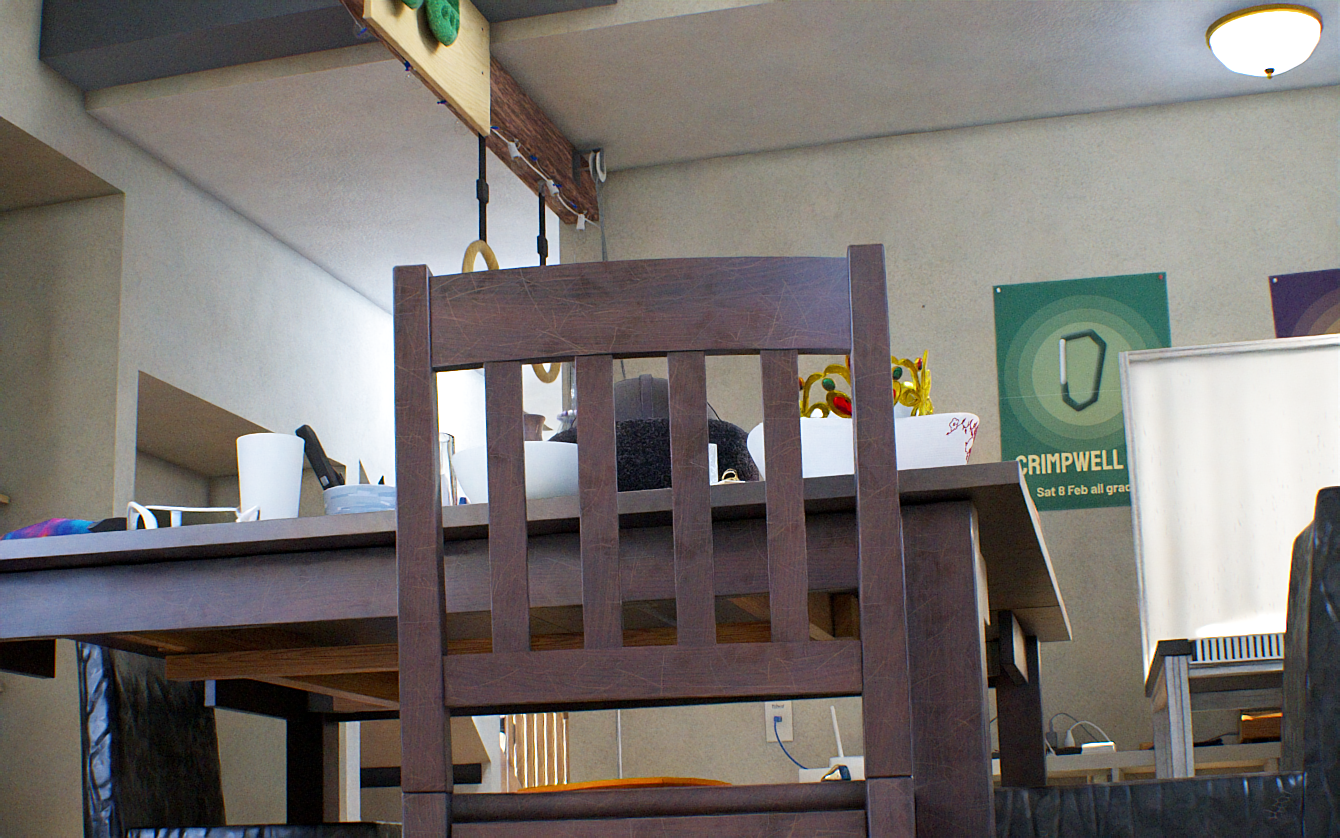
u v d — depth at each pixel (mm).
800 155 5170
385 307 6501
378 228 5705
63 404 4820
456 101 4193
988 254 4976
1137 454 4174
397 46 3896
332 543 1940
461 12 4268
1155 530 4136
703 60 4590
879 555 1544
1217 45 4426
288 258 5830
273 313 5699
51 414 4824
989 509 1869
